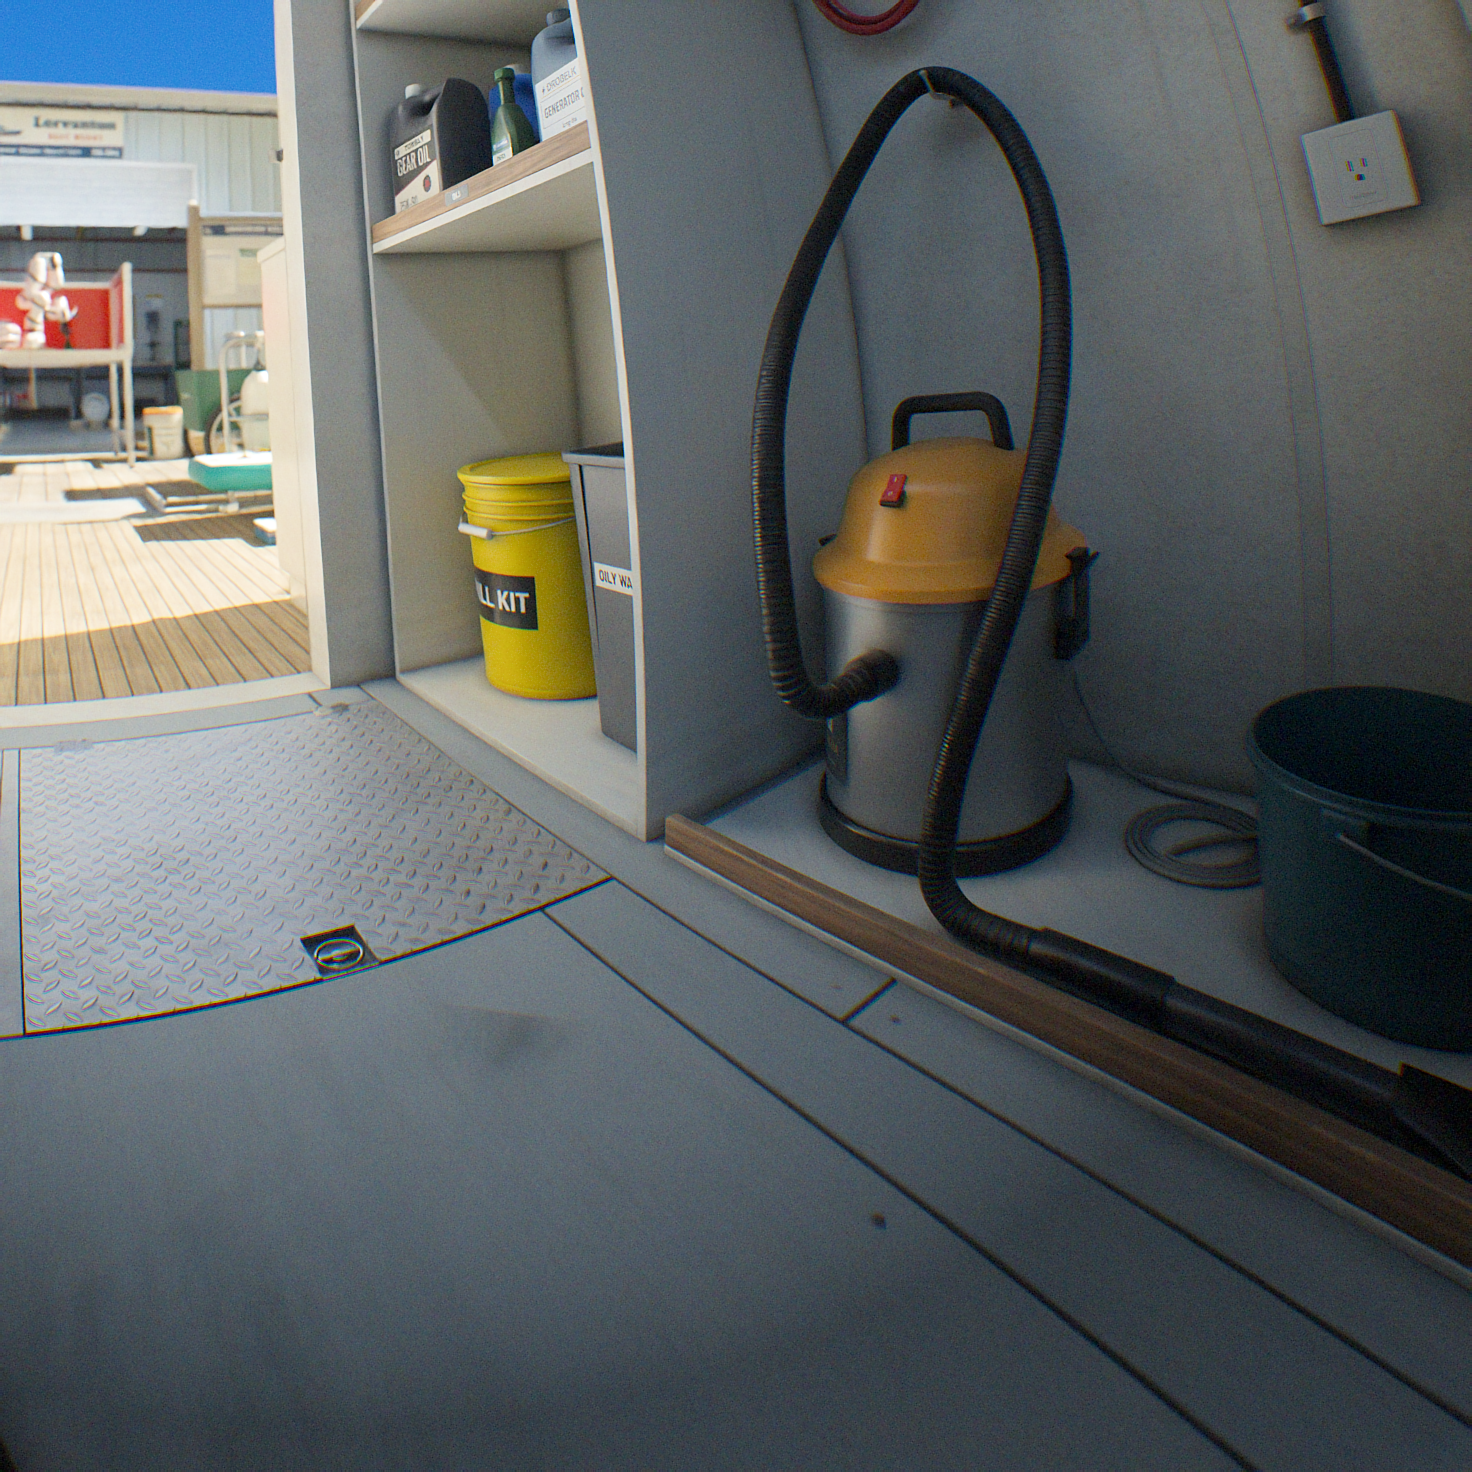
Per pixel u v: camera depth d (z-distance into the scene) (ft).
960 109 2.777
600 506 3.284
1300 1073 0.598
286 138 5.205
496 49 5.571
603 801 2.586
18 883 2.200
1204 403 1.796
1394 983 0.617
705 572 2.651
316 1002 1.655
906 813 1.777
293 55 5.137
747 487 2.806
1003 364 2.546
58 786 2.989
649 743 2.409
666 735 2.439
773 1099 1.076
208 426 13.281
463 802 2.808
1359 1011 0.647
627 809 2.494
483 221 4.059
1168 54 1.962
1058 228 2.119
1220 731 1.510
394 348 4.778
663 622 2.542
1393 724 0.952
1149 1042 0.776
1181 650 1.704
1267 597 1.488
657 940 1.755
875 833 1.844
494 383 4.955
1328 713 1.077
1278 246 1.608
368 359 4.830
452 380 4.860
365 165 4.998
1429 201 1.198
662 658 2.507
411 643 4.364
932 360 2.854
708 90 3.200
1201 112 1.859
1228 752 1.467
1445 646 1.010
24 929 1.934
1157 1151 0.643
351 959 1.878
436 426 4.752
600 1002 1.535
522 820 2.608
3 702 3.939
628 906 1.953
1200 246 1.857
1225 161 1.782
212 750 3.436
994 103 2.461
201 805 2.879
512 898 2.100
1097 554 1.725
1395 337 1.263
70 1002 1.607
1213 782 1.480
